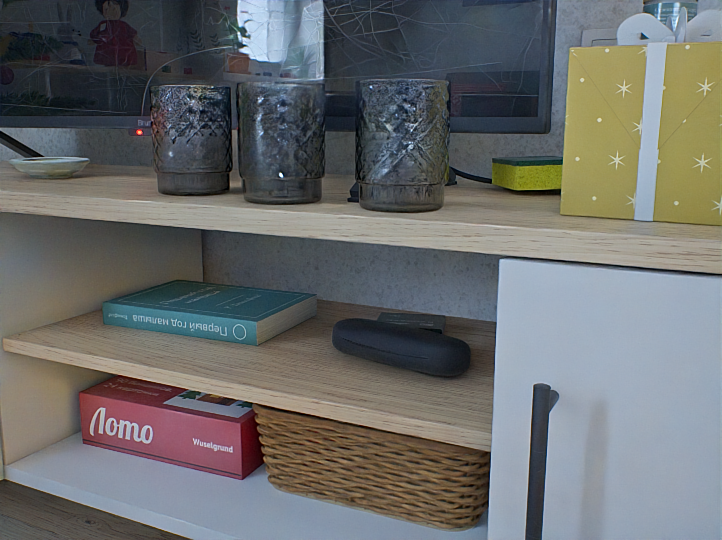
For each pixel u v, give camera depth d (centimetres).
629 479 53.0
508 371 55.7
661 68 54.2
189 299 93.5
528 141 93.9
